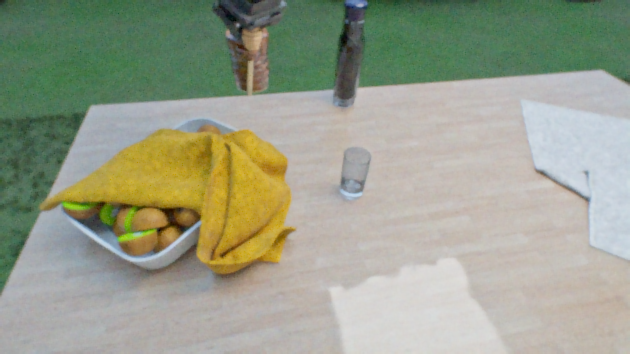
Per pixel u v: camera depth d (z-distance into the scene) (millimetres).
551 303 548
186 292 528
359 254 595
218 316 504
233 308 513
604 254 624
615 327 526
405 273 572
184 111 884
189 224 547
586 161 815
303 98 963
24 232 1608
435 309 530
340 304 527
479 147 839
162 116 862
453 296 547
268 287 541
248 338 483
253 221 568
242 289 536
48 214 622
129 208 534
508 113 962
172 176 589
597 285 577
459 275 576
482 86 1071
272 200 605
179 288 532
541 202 712
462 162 794
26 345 463
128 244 486
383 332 500
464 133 880
